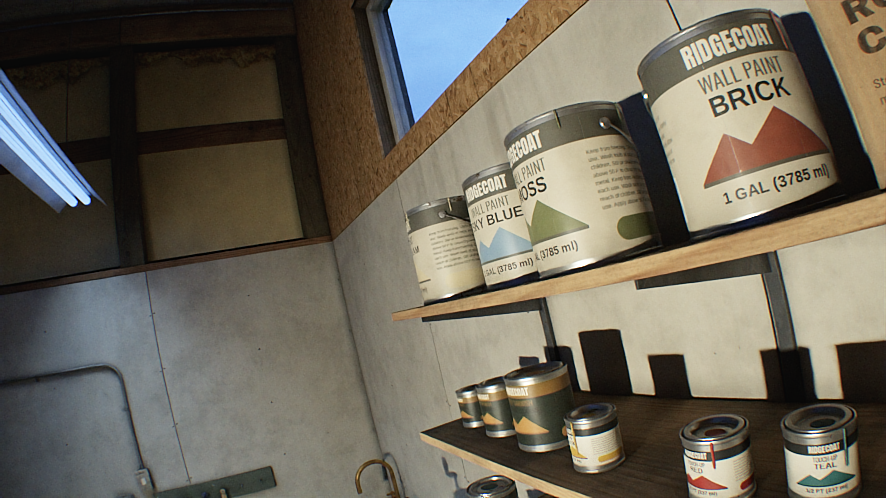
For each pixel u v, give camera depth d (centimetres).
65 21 226.8
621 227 51.2
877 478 30.2
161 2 254.5
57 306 204.6
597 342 92.8
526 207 58.8
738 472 37.3
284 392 245.7
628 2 71.8
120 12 245.1
